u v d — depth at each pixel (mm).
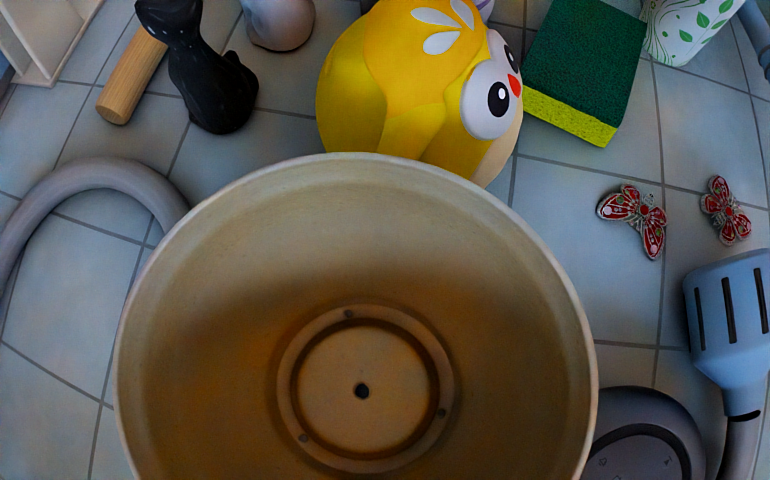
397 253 213
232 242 182
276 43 304
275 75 308
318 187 176
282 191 172
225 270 189
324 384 214
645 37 309
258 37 310
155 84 309
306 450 209
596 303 242
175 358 168
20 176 281
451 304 215
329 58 221
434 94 182
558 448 132
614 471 170
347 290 230
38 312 239
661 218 256
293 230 198
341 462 207
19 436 202
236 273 195
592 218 263
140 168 259
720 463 192
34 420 208
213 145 287
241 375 204
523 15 327
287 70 309
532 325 171
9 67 308
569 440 129
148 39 293
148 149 287
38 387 218
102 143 290
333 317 240
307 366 218
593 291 245
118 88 276
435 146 197
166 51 321
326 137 223
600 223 261
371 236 209
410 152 178
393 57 183
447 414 217
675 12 264
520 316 179
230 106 267
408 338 228
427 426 212
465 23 192
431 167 160
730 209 252
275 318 220
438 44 184
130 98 283
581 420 128
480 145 203
